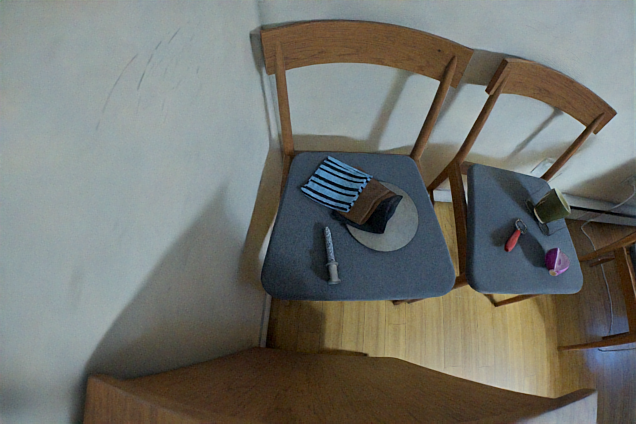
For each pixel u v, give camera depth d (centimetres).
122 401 11.7
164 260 25.7
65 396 10.1
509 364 75.9
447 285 49.5
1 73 6.1
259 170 64.9
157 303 24.1
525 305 87.2
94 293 15.1
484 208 58.7
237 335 53.3
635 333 42.3
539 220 55.2
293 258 52.2
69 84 11.2
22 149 8.7
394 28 43.6
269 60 46.2
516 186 62.4
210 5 26.9
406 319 87.1
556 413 10.9
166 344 25.2
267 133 69.1
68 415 9.7
